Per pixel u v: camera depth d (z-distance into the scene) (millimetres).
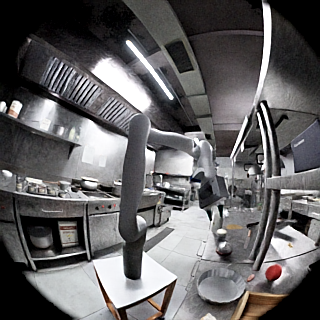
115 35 732
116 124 1963
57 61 507
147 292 199
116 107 1673
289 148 1628
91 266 603
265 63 145
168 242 1564
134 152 371
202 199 363
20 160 500
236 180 5626
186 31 712
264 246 177
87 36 448
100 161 1754
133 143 377
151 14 375
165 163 5164
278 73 140
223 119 2578
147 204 1832
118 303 111
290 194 1354
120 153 2195
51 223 775
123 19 510
